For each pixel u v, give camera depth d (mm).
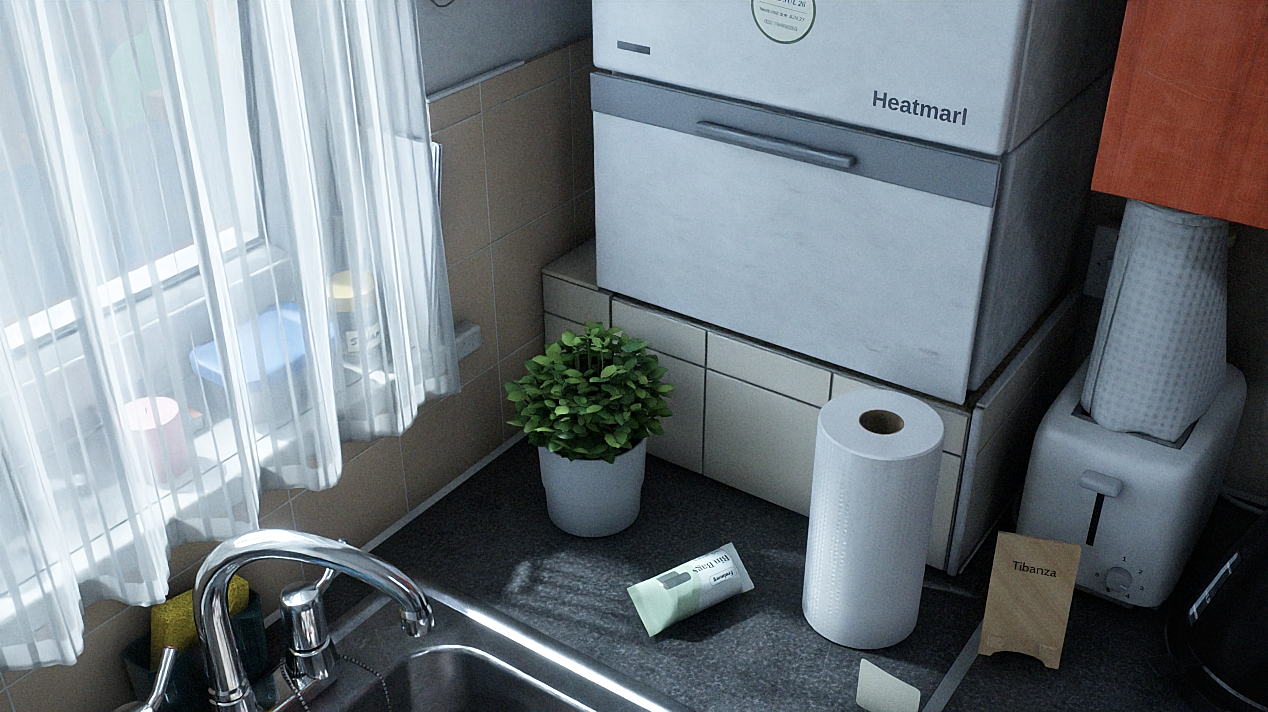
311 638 1152
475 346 1384
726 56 1197
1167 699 1176
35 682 1051
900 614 1217
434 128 1259
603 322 1458
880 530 1154
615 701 1172
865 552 1170
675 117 1260
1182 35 975
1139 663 1216
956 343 1186
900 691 1121
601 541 1375
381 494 1359
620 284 1403
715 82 1217
